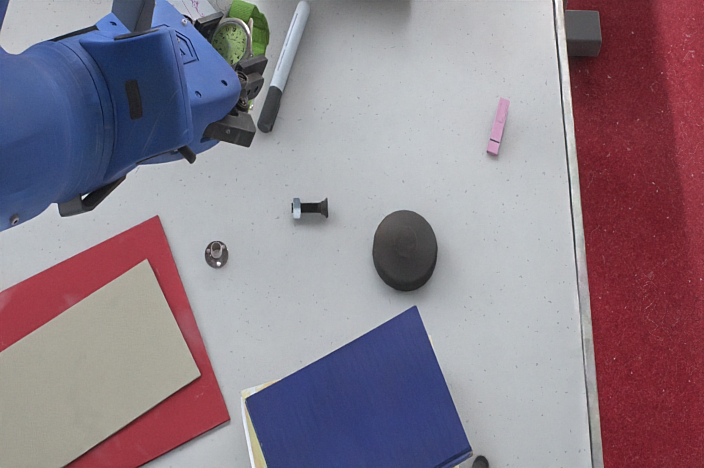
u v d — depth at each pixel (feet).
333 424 4.673
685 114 8.458
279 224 5.132
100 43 3.276
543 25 5.523
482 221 5.178
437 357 4.964
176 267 5.038
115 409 4.812
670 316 7.938
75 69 3.224
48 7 5.442
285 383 4.699
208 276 5.039
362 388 4.717
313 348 4.954
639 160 8.318
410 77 5.400
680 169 8.309
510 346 4.994
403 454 4.663
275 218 5.141
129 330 4.926
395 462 4.653
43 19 5.420
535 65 5.450
